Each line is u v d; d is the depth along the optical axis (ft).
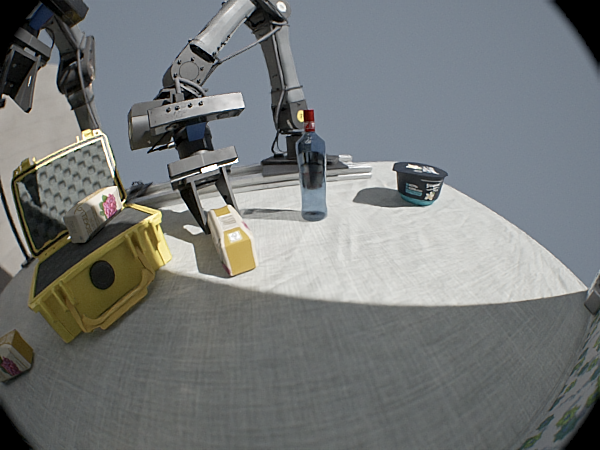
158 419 0.266
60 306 0.353
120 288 0.590
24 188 0.376
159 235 0.735
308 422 0.298
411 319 0.487
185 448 0.222
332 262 0.739
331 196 1.277
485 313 0.431
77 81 0.596
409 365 0.375
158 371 0.379
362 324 0.502
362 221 0.979
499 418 0.169
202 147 0.868
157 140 0.765
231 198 0.896
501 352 0.308
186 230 1.039
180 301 0.604
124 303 0.523
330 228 0.944
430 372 0.344
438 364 0.355
